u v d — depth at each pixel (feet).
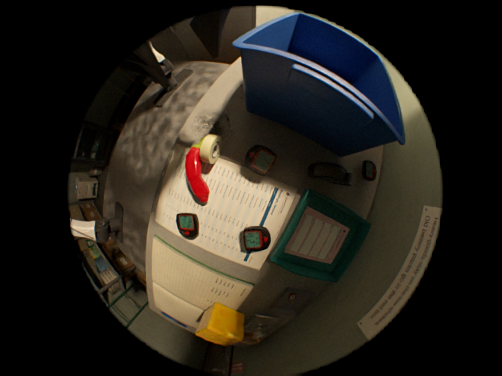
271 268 0.851
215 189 0.814
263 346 0.828
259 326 0.770
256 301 0.873
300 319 0.842
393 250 0.449
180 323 0.894
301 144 0.802
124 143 1.011
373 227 0.747
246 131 0.795
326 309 0.689
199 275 0.814
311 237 0.811
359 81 0.593
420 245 0.228
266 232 0.736
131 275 3.105
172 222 0.827
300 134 0.797
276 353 0.591
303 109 0.522
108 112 2.598
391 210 0.608
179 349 1.377
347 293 0.627
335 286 0.800
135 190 1.049
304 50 0.650
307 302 0.817
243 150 0.803
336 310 0.591
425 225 0.235
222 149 0.801
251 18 0.385
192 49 0.943
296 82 0.314
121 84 2.248
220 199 0.818
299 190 0.819
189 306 0.846
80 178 1.977
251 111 0.750
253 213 0.824
